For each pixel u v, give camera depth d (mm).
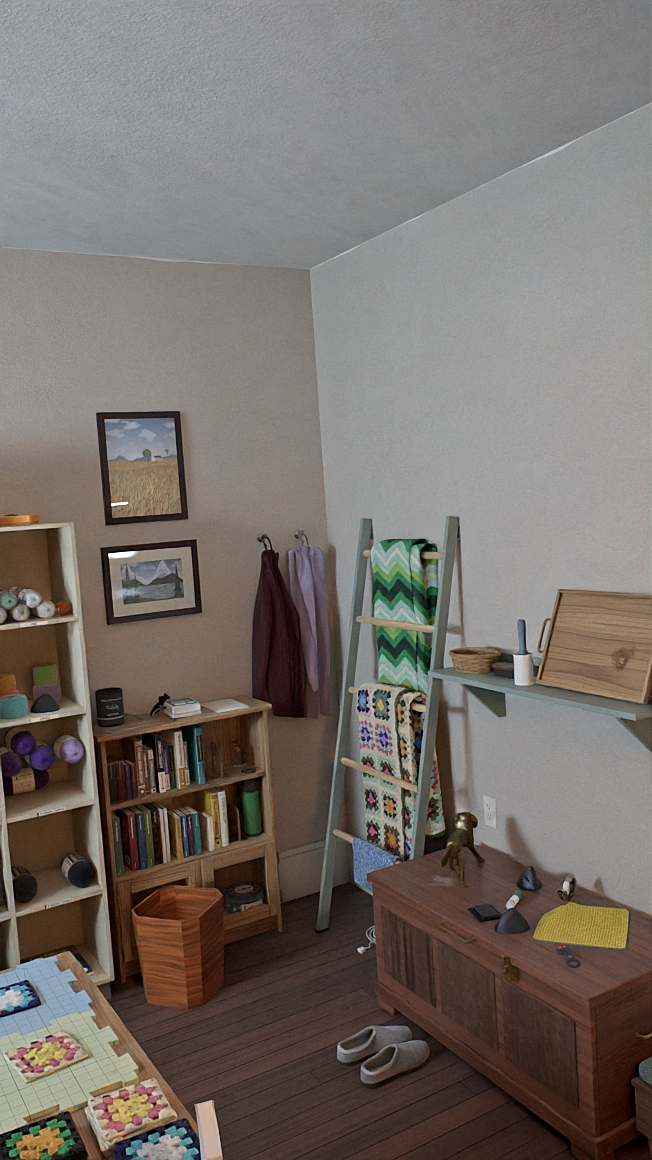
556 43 2272
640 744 2942
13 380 3704
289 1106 2912
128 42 2127
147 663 4026
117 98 2412
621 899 3076
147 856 3794
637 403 2821
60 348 3792
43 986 2199
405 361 3793
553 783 3297
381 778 3811
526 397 3222
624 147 2768
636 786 2973
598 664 2895
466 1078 2991
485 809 3631
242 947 3972
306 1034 3297
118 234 3602
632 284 2793
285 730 4378
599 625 2937
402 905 3248
